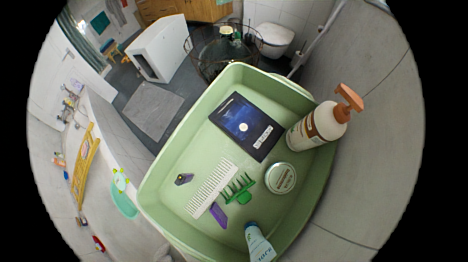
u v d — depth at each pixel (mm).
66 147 431
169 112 1114
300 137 216
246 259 159
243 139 283
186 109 1125
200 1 928
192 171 275
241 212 235
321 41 723
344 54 288
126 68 1477
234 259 151
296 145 242
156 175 223
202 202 247
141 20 1771
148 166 685
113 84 1379
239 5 1158
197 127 296
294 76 1228
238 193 229
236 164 277
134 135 1020
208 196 250
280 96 297
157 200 235
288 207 229
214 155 287
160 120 1088
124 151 581
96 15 755
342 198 119
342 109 123
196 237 185
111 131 629
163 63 1060
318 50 758
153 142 1023
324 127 146
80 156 386
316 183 197
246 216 231
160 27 874
